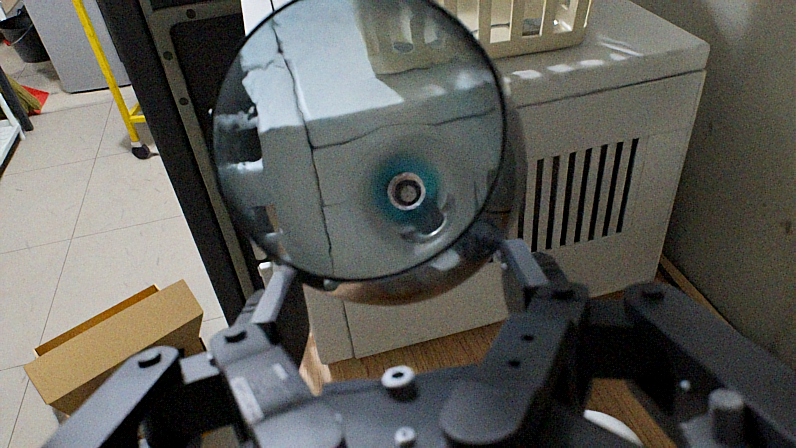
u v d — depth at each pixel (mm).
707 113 580
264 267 521
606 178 496
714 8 541
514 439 83
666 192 523
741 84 529
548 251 530
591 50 450
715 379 101
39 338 1815
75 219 2299
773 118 503
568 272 553
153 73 861
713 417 95
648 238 554
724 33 536
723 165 574
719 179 584
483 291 539
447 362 553
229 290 1135
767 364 101
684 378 111
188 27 836
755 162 534
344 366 560
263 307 155
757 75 509
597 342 133
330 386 117
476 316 557
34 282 2024
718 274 618
